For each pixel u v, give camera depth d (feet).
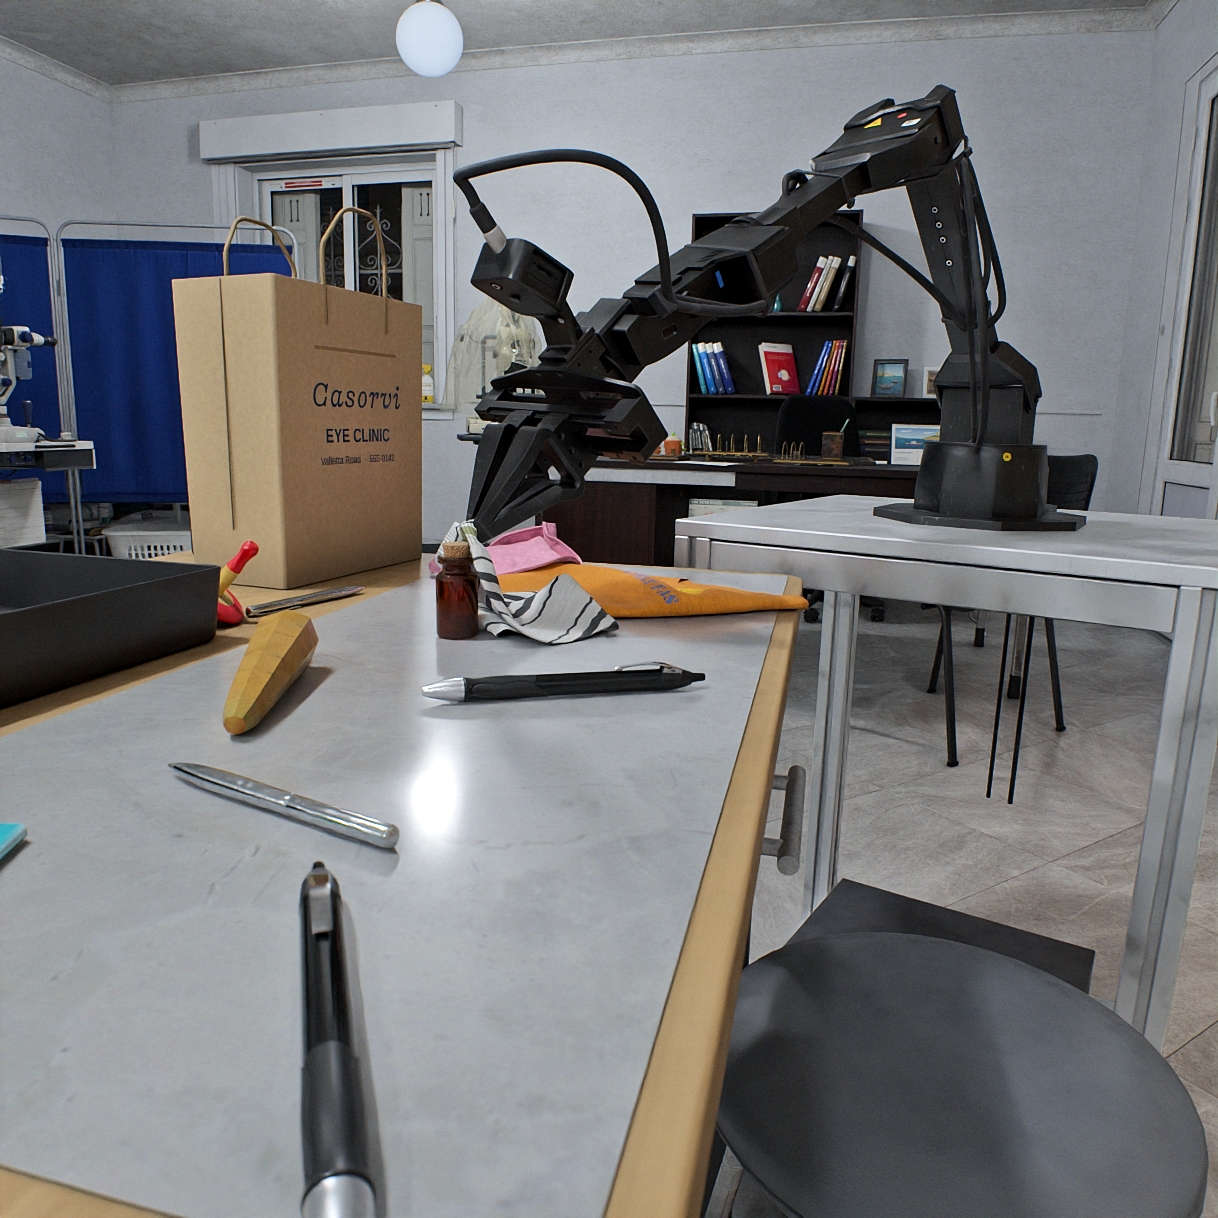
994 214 16.113
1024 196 15.943
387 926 0.787
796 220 2.197
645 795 1.079
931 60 15.883
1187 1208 1.653
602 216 17.755
